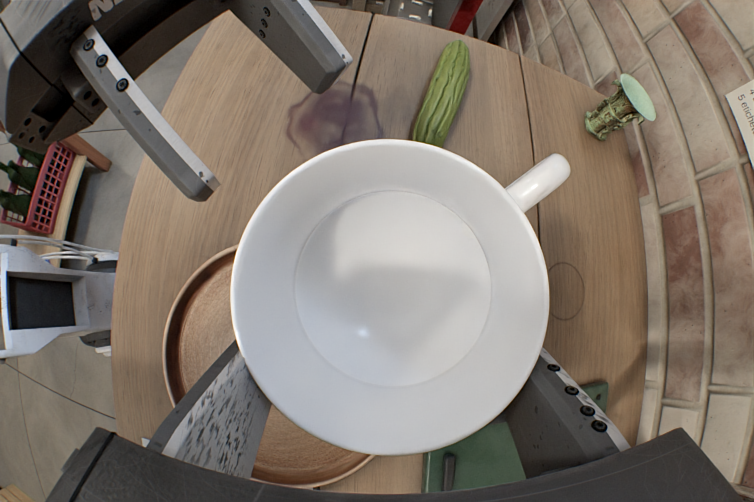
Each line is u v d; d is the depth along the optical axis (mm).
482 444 228
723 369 214
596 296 308
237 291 63
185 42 1013
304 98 248
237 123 226
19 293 149
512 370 72
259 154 228
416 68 290
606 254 324
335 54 71
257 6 60
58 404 544
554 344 281
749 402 170
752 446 145
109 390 697
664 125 319
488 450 228
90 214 774
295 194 69
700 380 242
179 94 209
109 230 808
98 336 296
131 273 176
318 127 248
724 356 217
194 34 1033
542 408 61
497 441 232
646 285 343
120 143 859
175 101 207
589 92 380
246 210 219
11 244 130
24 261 153
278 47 74
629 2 331
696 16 217
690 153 284
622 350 310
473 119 298
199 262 200
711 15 194
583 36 470
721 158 236
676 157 305
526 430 66
